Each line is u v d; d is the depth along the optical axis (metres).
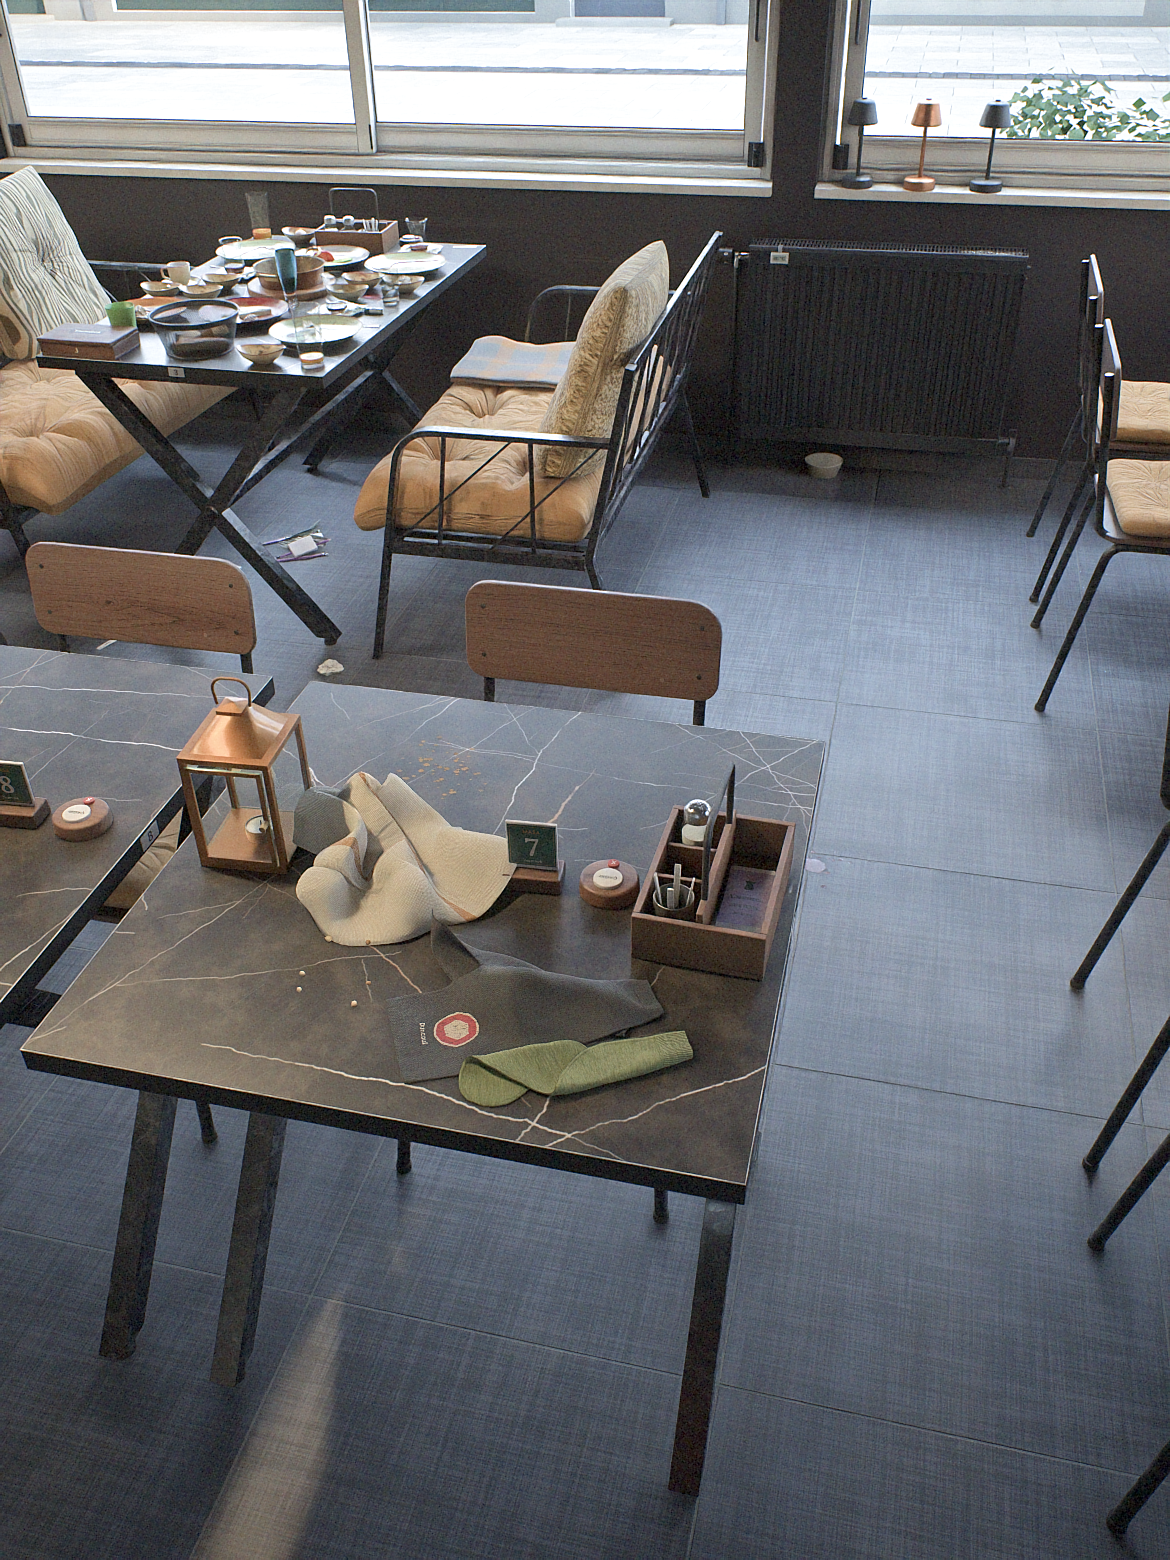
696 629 2.005
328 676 3.440
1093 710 3.235
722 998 1.427
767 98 3.988
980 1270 1.995
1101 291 3.248
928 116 3.829
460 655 3.514
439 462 3.317
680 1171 1.245
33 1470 1.779
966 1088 2.281
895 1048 2.358
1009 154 3.923
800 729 3.194
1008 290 3.945
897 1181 2.128
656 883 1.467
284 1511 1.729
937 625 3.591
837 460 4.442
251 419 4.935
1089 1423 1.802
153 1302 1.980
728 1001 1.423
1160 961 2.523
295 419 4.891
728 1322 1.935
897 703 3.279
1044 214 3.928
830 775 3.037
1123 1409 1.816
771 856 1.605
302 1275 2.012
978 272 3.936
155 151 4.522
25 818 1.687
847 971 2.519
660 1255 2.027
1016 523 4.099
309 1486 1.755
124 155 4.560
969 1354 1.886
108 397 3.313
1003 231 3.980
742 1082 1.331
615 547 4.021
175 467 3.377
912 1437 1.791
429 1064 1.356
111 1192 2.142
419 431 3.109
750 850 1.609
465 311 4.515
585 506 3.208
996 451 4.215
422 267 3.819
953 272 3.953
